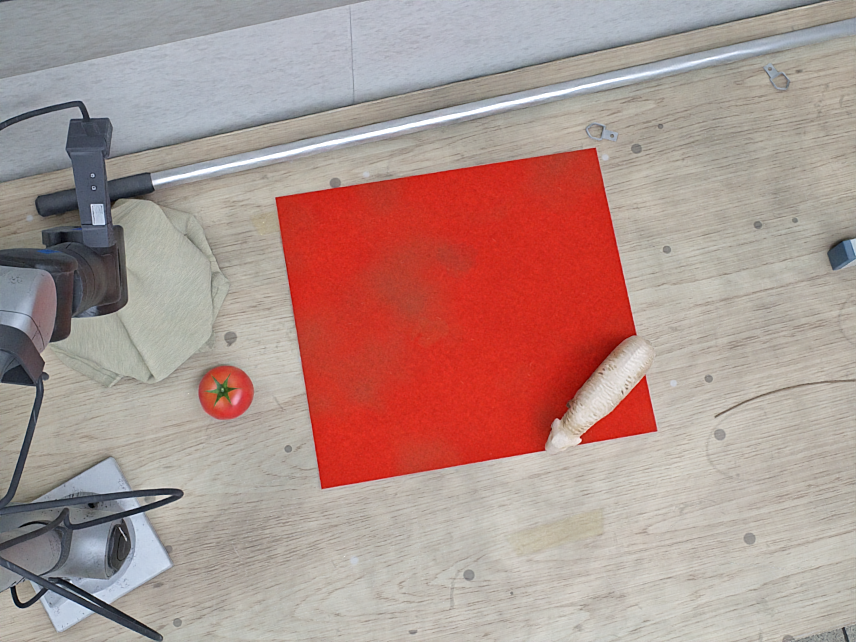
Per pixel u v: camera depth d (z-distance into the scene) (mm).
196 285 1299
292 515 1285
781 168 1386
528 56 1399
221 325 1325
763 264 1361
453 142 1379
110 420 1299
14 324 882
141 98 1252
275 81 1293
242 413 1279
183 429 1300
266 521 1282
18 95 1177
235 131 1374
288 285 1337
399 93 1412
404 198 1359
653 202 1372
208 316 1306
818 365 1338
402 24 1234
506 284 1342
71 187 1353
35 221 1343
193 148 1367
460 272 1343
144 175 1336
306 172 1366
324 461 1294
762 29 1421
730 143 1390
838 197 1380
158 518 1279
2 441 1291
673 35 1416
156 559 1255
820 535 1299
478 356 1324
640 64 1407
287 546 1278
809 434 1321
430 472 1299
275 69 1264
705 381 1330
